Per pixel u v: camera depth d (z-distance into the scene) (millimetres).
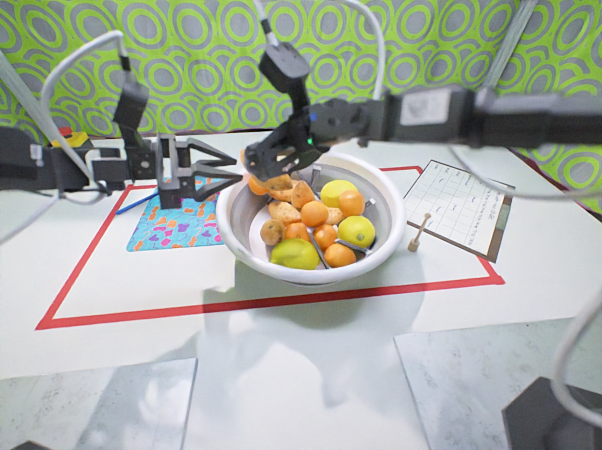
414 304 470
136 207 656
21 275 514
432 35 795
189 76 812
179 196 341
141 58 760
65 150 294
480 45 826
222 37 750
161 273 517
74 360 404
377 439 337
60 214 638
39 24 685
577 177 681
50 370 395
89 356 408
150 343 422
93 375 380
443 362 392
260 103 899
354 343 422
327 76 864
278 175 310
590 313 156
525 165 789
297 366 398
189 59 772
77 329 438
